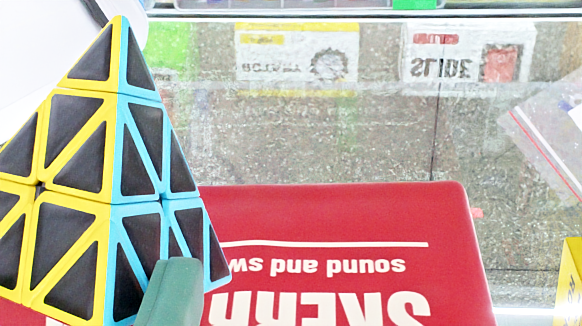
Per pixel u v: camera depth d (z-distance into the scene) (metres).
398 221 0.411
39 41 0.333
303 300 0.367
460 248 0.391
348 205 0.424
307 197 0.432
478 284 0.371
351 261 0.387
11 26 0.330
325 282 0.376
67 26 0.332
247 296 0.369
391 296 0.367
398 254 0.390
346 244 0.397
